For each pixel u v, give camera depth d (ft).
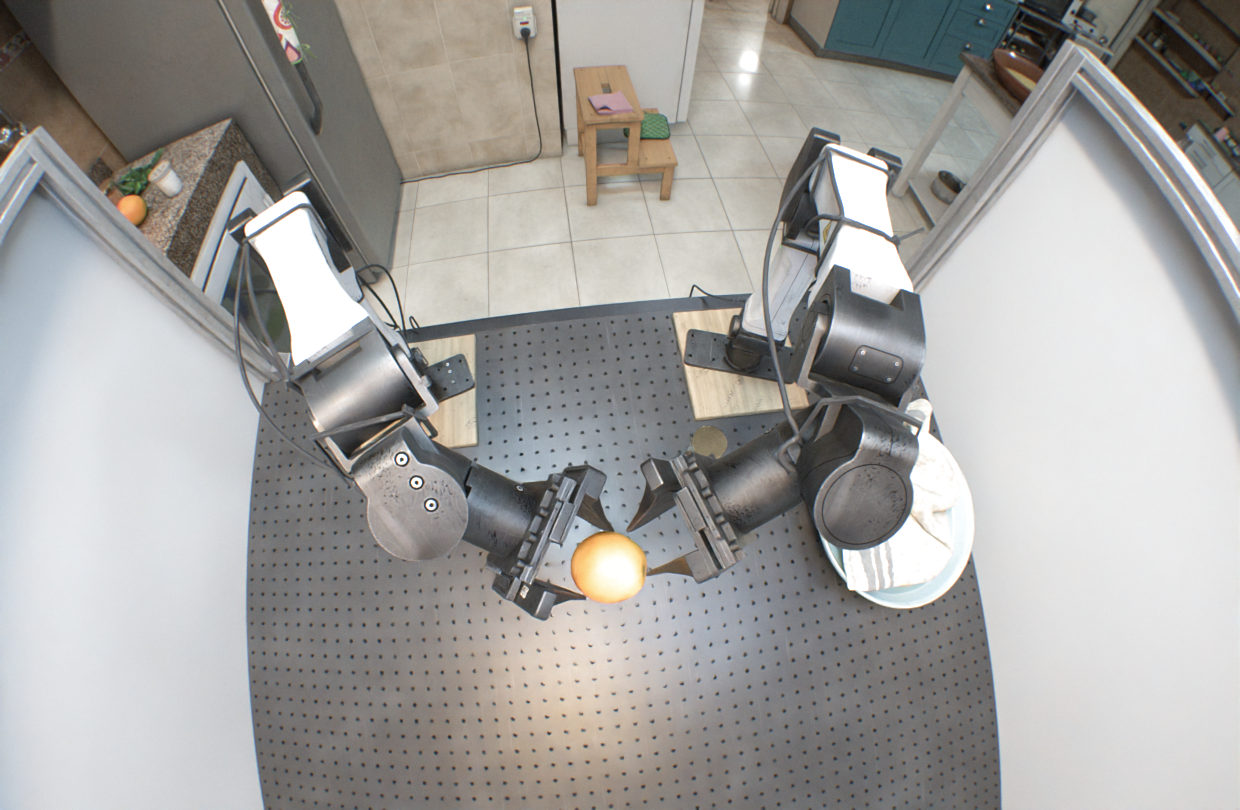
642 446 2.512
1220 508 0.810
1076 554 1.516
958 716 1.942
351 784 1.867
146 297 1.637
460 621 2.195
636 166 5.545
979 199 1.770
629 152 5.318
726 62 7.678
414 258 5.833
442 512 0.836
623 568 1.281
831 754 1.928
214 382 2.161
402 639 2.155
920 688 2.019
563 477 1.122
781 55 7.918
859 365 0.879
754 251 5.853
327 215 1.289
